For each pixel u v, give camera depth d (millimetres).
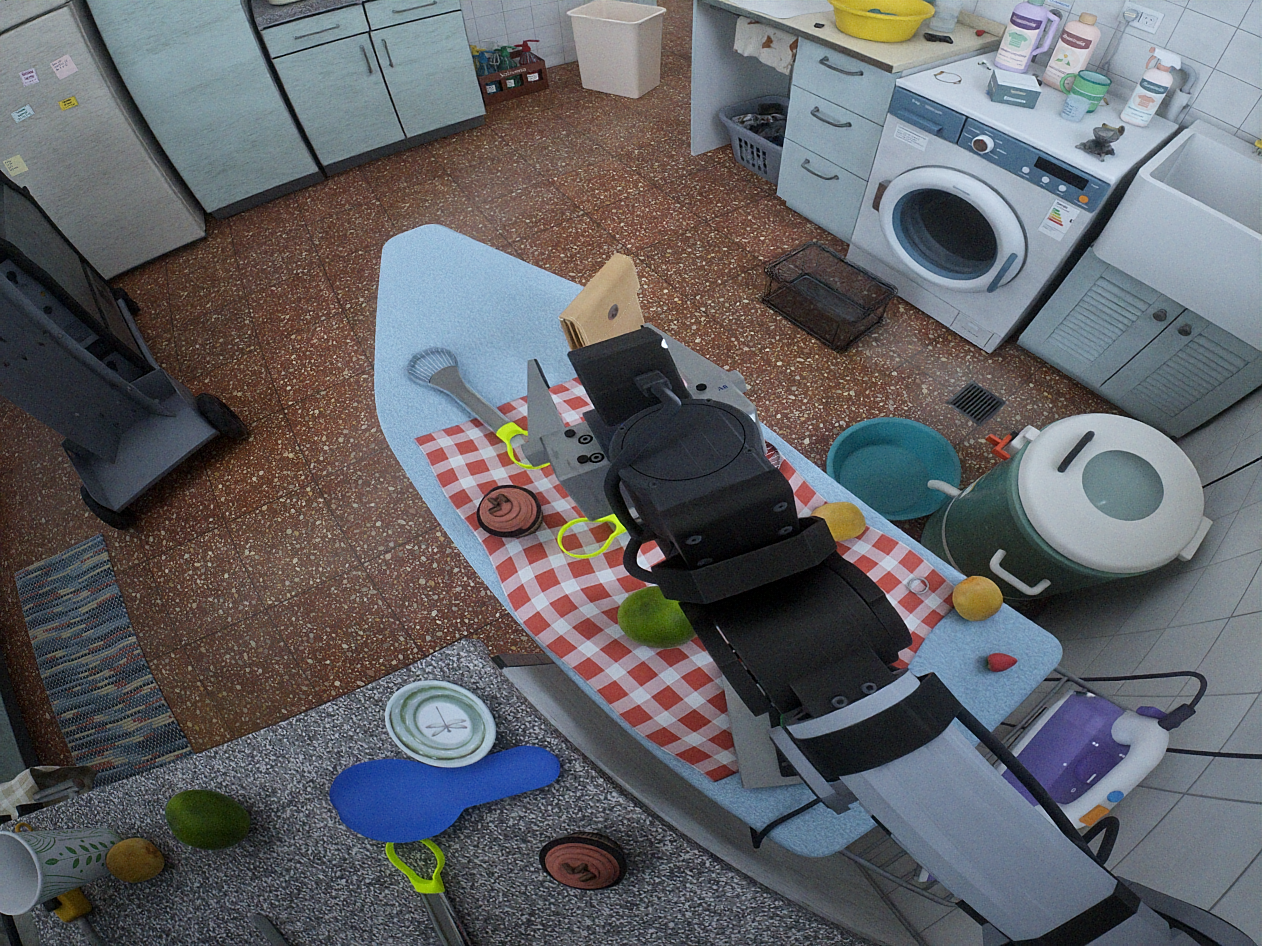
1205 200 1451
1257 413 1124
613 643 431
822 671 170
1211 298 1170
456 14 2057
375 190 2114
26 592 552
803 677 167
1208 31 1334
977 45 1691
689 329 1755
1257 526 705
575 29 2633
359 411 1361
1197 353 1308
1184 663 517
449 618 974
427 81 2165
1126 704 515
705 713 384
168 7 1240
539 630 429
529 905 162
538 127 2584
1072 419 938
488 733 300
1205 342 1277
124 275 1544
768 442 625
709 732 368
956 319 1793
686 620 415
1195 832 204
